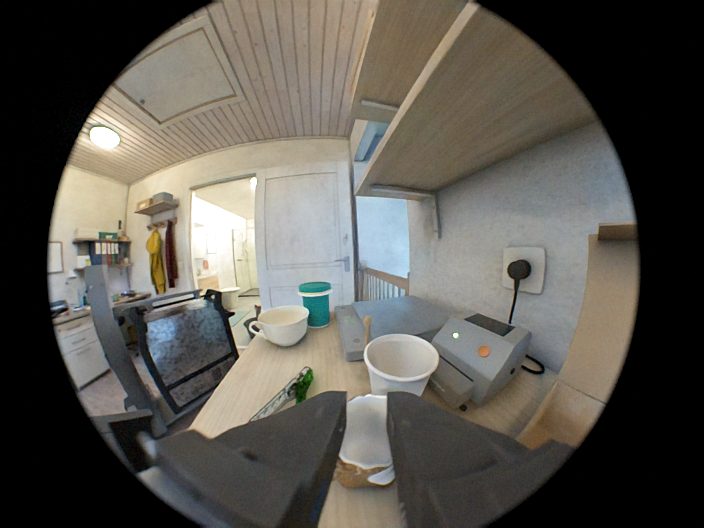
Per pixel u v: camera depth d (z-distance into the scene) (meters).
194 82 0.391
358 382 0.194
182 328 0.633
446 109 0.113
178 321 0.622
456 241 0.349
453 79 0.071
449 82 0.076
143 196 1.060
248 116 0.912
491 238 0.244
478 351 0.136
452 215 0.351
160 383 0.412
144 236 1.131
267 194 1.321
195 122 0.734
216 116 0.782
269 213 1.336
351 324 0.336
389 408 0.059
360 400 0.101
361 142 1.097
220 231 3.102
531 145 0.109
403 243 1.547
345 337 0.282
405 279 0.693
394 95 0.309
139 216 1.079
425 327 0.277
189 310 0.712
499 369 0.102
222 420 0.106
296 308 0.368
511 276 0.178
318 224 1.375
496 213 0.223
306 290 0.359
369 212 1.465
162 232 1.195
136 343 0.969
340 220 1.380
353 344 0.256
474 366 0.128
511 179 0.172
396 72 0.225
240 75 0.499
